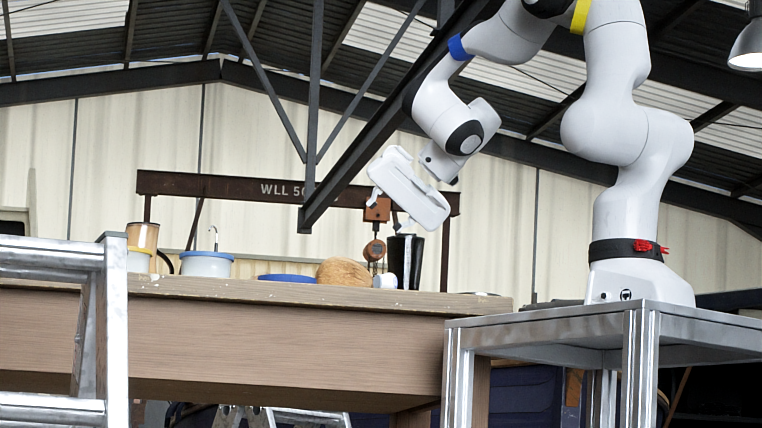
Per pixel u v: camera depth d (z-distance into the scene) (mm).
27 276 2292
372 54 18141
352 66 18748
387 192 3292
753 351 2562
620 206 2672
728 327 2521
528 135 19551
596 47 2741
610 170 19547
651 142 2686
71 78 19089
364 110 19347
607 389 2960
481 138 3178
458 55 3097
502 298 2868
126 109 19328
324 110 19374
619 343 2857
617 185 2707
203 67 19221
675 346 2815
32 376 2939
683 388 8241
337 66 18889
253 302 2856
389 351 2885
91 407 2053
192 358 2856
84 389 2327
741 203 19656
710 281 19782
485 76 17921
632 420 2410
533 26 2956
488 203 19600
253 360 2865
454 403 2753
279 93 19277
